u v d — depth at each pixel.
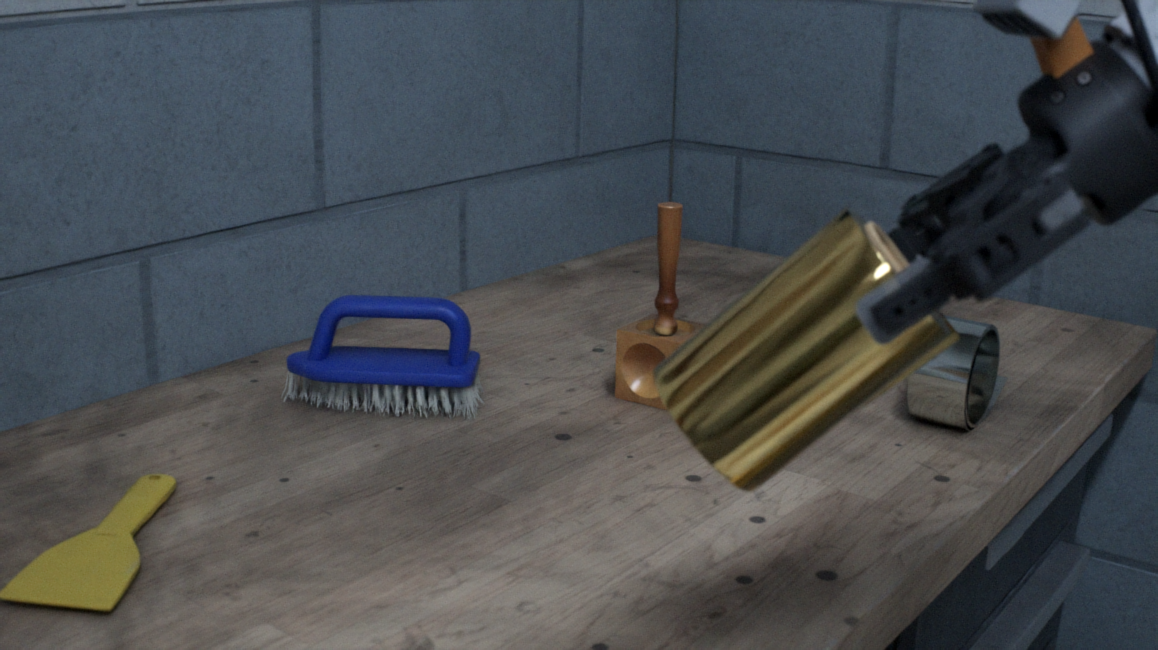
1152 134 0.528
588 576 0.781
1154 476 1.385
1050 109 0.542
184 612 0.719
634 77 1.590
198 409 1.035
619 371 1.080
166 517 0.838
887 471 0.946
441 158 1.338
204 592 0.743
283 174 1.169
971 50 1.414
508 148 1.421
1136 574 1.420
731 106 1.621
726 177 1.649
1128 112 0.528
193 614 0.717
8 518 0.822
